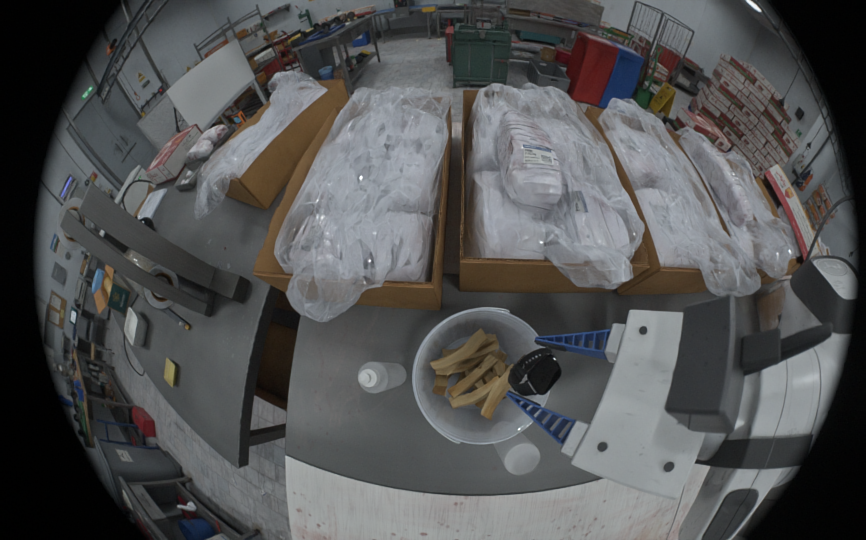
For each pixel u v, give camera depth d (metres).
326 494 0.321
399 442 0.390
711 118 2.115
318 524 0.274
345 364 0.464
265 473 0.863
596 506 0.276
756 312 0.401
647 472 0.058
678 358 0.053
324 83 0.780
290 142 0.664
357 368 0.461
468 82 2.413
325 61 2.714
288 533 0.638
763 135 1.238
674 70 3.195
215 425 0.363
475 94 0.638
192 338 0.474
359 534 0.273
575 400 0.408
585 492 0.302
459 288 0.526
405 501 0.326
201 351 0.458
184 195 0.799
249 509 0.672
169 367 0.413
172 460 0.629
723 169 0.414
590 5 1.566
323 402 0.425
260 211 0.672
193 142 0.951
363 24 2.241
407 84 2.617
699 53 2.388
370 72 2.950
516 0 1.787
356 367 0.462
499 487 0.336
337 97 0.777
